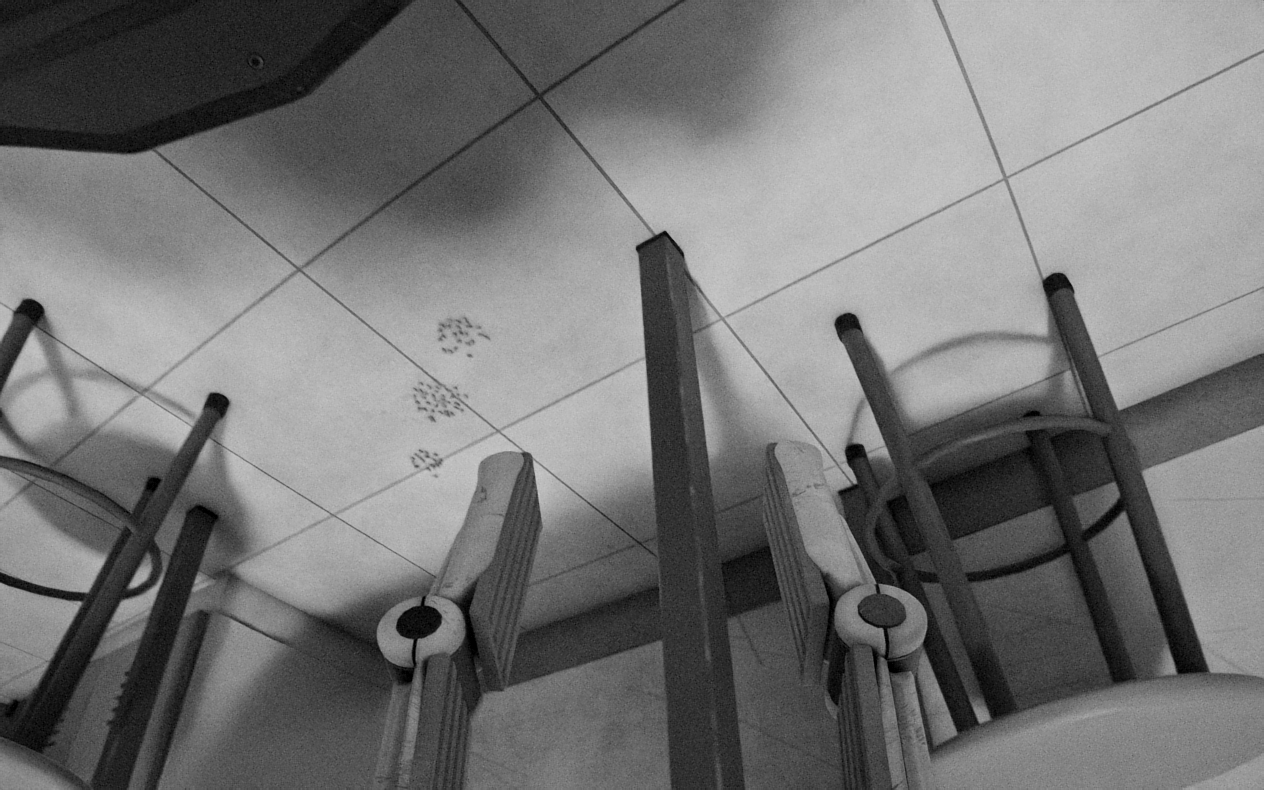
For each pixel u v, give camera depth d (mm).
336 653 1307
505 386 895
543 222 734
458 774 139
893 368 879
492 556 168
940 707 876
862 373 774
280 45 351
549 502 1060
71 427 939
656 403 613
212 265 761
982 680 584
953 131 662
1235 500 800
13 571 1204
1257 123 646
